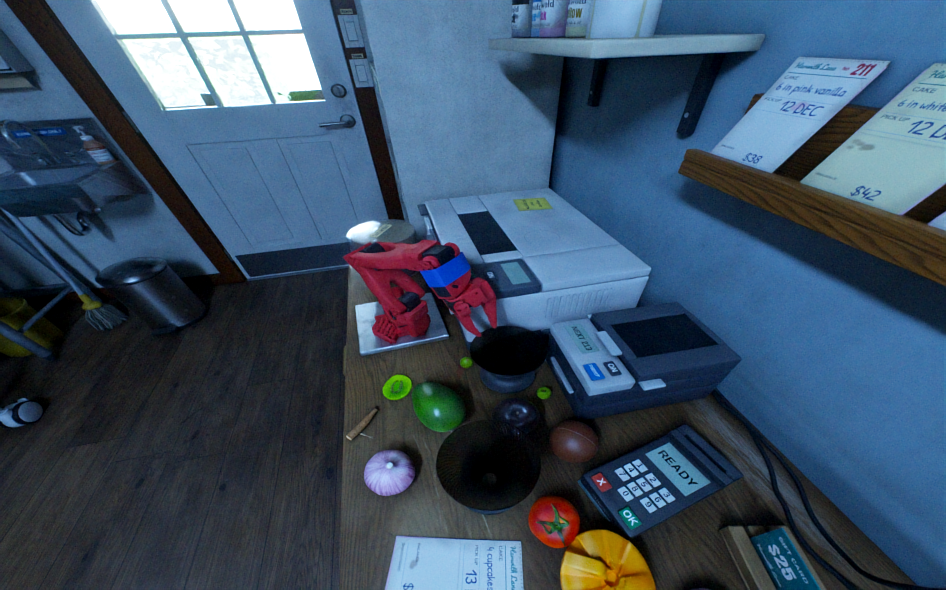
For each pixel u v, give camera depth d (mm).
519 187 1019
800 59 384
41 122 1378
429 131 853
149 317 1676
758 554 383
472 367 639
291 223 1935
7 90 1302
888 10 316
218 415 1359
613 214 794
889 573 386
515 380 592
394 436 533
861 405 409
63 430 1325
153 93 1413
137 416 1366
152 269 1582
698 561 399
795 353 469
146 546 1012
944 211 296
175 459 1221
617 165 740
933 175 283
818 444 468
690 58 518
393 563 404
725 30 460
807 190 336
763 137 400
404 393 592
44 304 1935
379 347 670
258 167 1693
